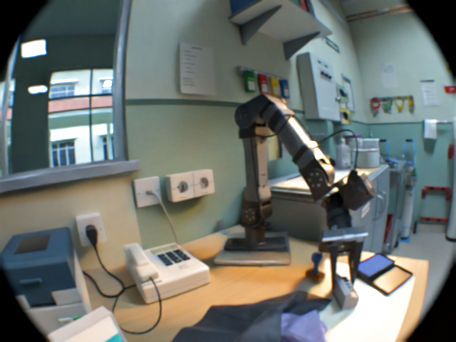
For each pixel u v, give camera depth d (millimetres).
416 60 1518
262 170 618
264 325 281
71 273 280
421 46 1394
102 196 589
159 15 661
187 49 735
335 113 1310
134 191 656
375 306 295
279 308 318
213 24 817
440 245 1290
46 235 365
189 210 783
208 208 835
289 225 766
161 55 687
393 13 1499
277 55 1087
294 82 1183
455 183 1243
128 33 598
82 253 538
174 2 691
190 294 453
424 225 1706
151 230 692
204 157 818
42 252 280
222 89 860
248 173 623
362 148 1244
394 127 1967
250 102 563
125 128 643
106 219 596
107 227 597
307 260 553
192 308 400
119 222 623
